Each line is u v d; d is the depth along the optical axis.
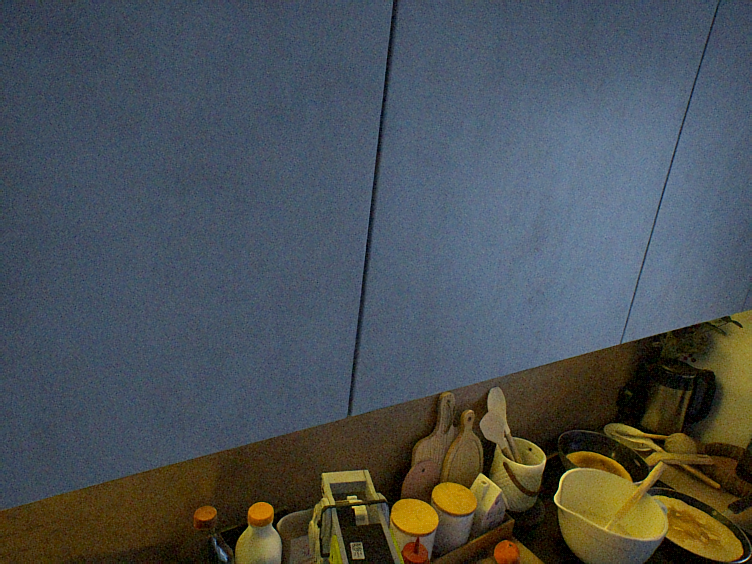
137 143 0.344
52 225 0.330
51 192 0.324
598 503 1.201
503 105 0.538
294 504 0.945
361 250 0.486
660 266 0.888
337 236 0.465
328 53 0.405
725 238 1.026
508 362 0.696
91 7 0.307
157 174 0.358
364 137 0.449
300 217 0.436
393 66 0.443
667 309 0.965
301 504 0.956
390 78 0.446
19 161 0.310
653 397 1.630
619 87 0.651
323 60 0.404
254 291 0.432
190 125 0.360
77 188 0.332
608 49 0.614
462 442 1.145
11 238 0.319
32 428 0.361
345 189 0.454
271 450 0.872
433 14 0.451
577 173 0.655
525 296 0.671
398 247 0.512
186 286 0.395
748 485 1.389
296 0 0.377
